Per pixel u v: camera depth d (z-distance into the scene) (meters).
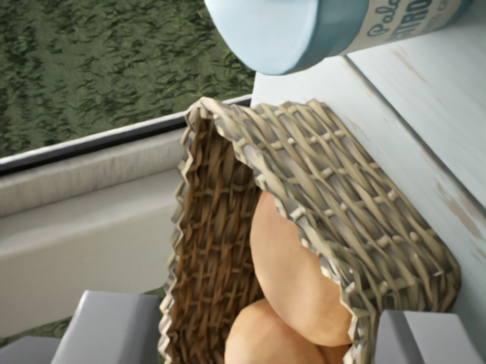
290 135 0.589
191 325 0.740
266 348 0.647
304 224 0.529
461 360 0.093
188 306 0.724
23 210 0.777
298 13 0.452
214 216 0.674
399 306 0.527
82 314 0.098
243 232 0.691
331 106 0.616
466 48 0.501
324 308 0.572
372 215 0.558
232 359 0.676
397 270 0.531
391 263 0.530
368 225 0.549
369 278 0.521
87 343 0.091
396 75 0.554
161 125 0.805
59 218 0.778
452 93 0.519
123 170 0.800
